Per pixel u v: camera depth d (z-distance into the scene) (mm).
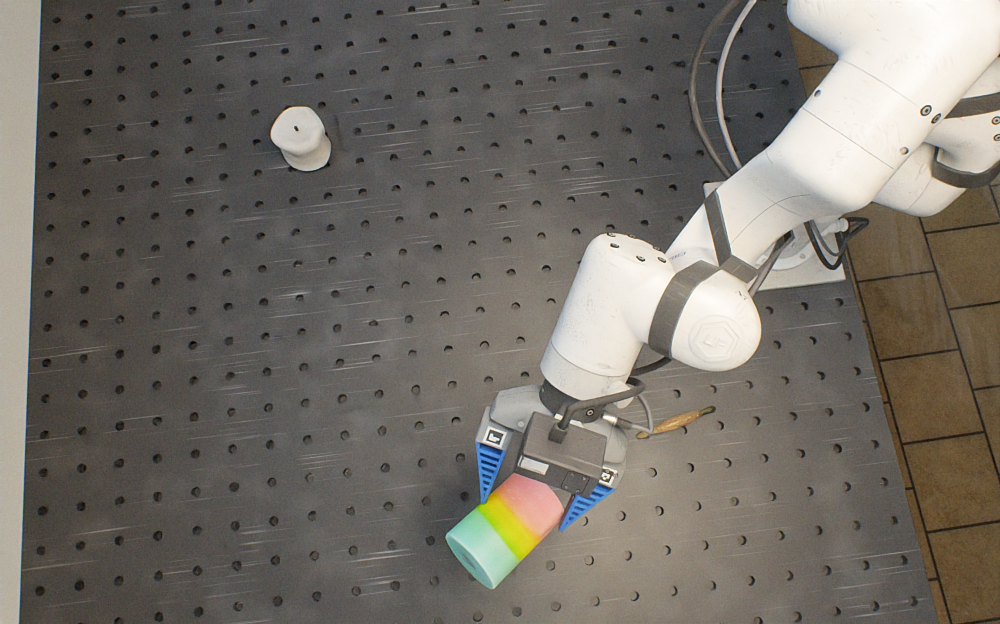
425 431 1051
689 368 1074
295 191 1143
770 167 587
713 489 1032
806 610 992
